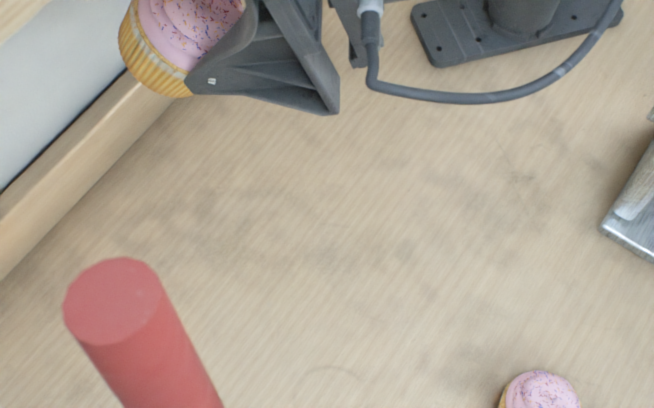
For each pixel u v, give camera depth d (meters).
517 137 0.857
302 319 0.757
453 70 0.885
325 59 0.433
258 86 0.463
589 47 0.399
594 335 0.773
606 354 0.766
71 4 0.659
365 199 0.813
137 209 0.790
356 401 0.730
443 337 0.761
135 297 0.243
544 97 0.880
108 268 0.249
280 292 0.767
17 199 0.708
